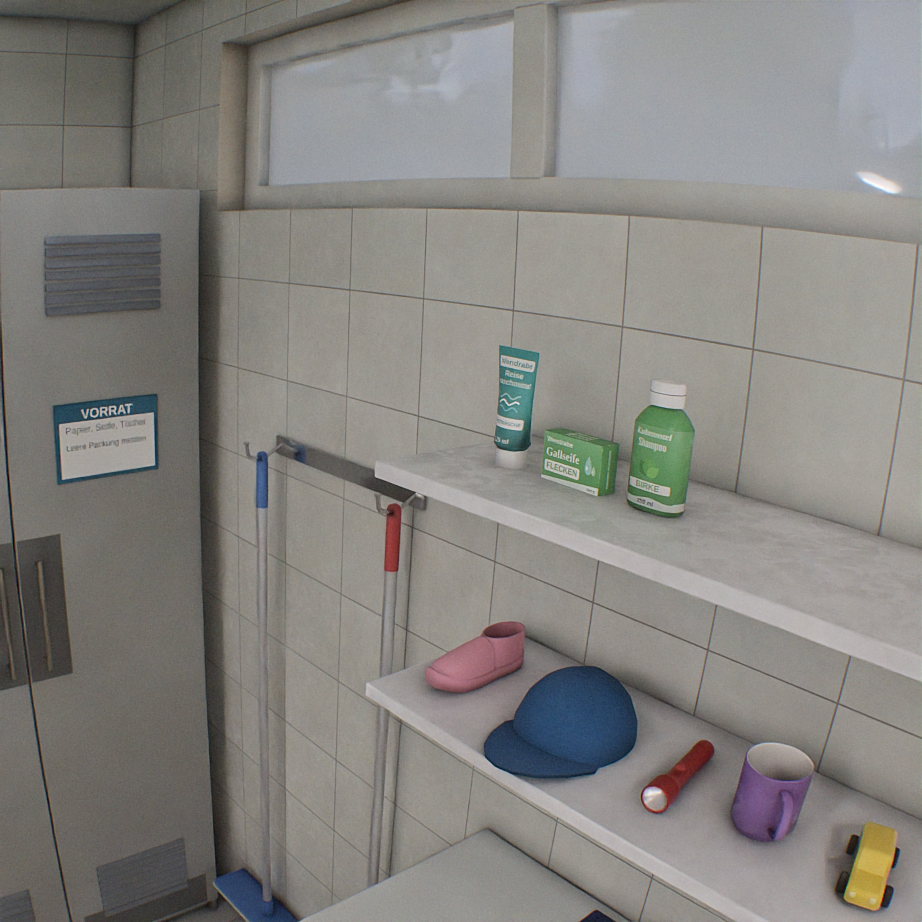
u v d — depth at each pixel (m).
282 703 2.016
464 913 1.273
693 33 1.047
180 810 2.212
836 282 0.876
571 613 1.280
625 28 1.133
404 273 1.466
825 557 0.808
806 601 0.701
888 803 0.886
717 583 0.746
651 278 1.083
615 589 1.208
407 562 1.574
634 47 1.129
